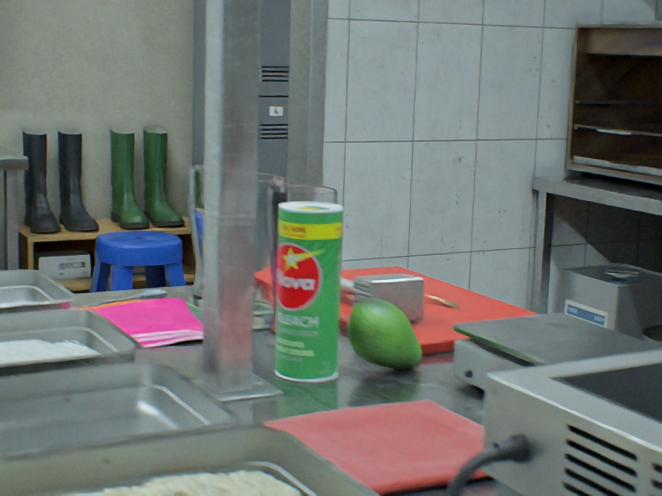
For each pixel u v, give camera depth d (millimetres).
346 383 1202
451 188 3074
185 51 4451
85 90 4292
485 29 3043
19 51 4157
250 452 875
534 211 3217
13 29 4134
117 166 4269
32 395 1043
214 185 1115
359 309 1220
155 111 4433
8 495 792
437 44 2981
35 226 4019
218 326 1128
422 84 2979
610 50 3076
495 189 3142
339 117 2881
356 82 2887
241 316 1137
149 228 4210
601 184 3042
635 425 702
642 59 3264
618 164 3005
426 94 2990
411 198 3019
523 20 3096
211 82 1108
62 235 4012
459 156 3069
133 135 4268
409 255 3045
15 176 3754
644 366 830
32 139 4092
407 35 2935
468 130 3069
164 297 1570
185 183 4538
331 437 1016
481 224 3139
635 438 679
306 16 2816
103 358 1121
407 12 2924
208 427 917
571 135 3189
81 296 1561
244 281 1133
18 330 1267
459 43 3012
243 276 1131
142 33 4359
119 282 3840
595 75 3195
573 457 736
